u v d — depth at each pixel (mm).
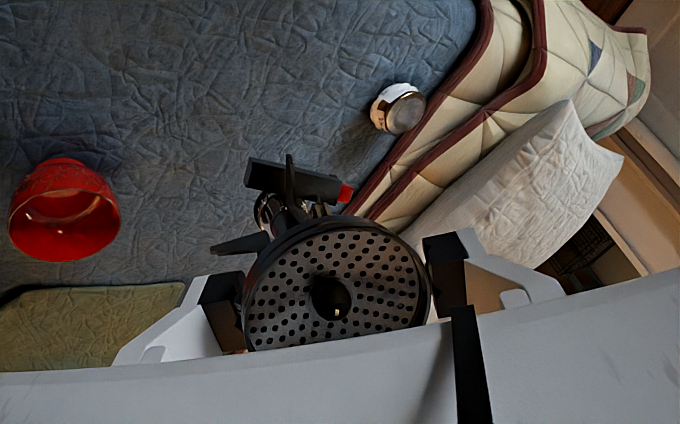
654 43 1629
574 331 68
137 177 531
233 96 501
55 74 378
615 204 1877
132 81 428
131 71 418
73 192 469
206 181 593
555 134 574
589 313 71
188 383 77
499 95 641
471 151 681
